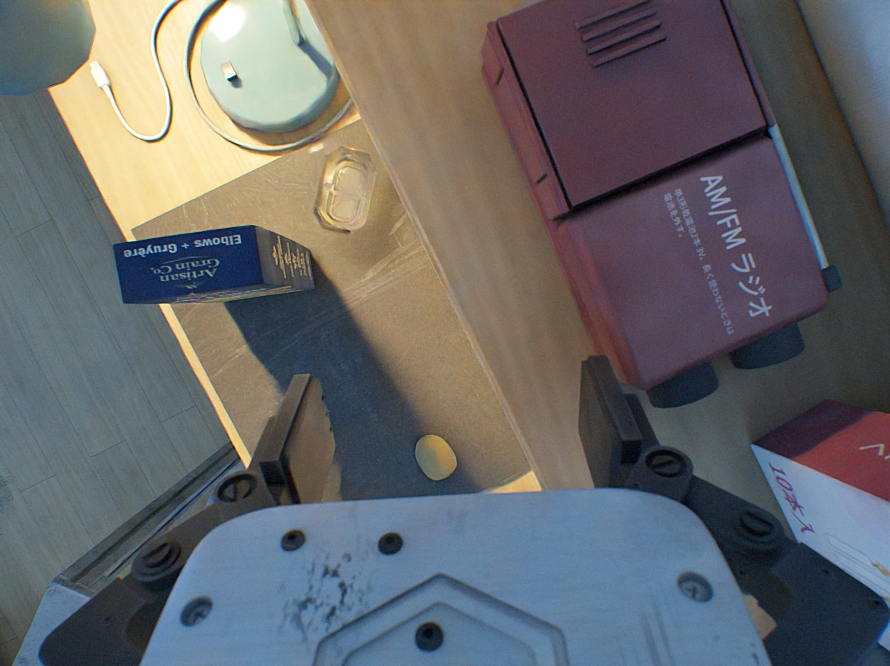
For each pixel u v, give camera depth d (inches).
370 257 24.11
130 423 58.91
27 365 57.81
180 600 3.69
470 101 7.96
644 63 6.84
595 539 3.79
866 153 8.36
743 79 6.93
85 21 14.44
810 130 8.33
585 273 7.10
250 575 3.77
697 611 3.33
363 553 3.83
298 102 22.73
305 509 4.23
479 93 7.96
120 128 23.18
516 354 8.23
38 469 58.54
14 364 57.71
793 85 8.27
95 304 57.92
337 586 3.62
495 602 3.48
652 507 4.00
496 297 8.16
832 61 8.17
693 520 3.94
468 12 7.88
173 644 3.43
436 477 23.21
